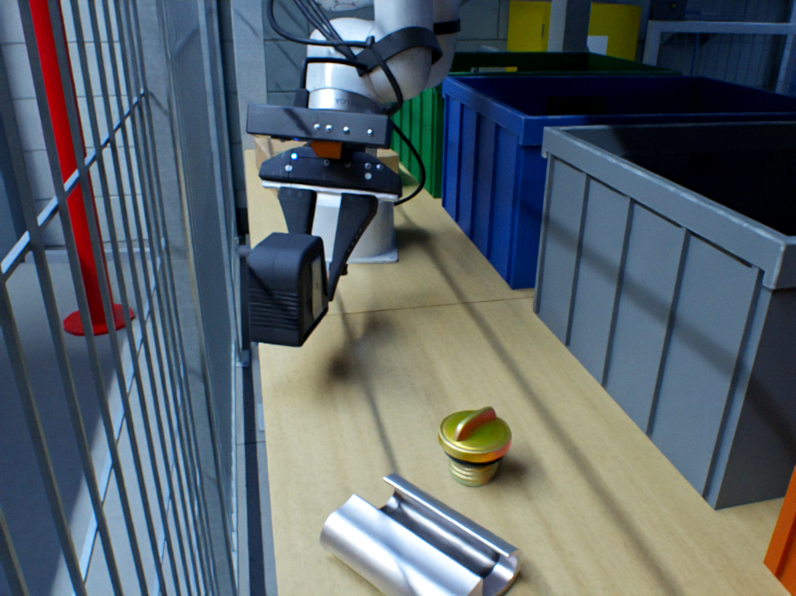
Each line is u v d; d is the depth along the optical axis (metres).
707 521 0.461
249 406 1.806
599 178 0.574
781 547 0.403
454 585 0.372
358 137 0.584
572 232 0.644
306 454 0.520
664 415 0.521
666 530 0.453
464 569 0.379
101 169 0.408
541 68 1.407
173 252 0.721
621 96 1.070
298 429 0.549
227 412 1.462
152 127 0.638
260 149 1.202
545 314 0.720
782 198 0.766
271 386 0.605
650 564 0.426
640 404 0.553
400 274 0.839
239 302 2.379
